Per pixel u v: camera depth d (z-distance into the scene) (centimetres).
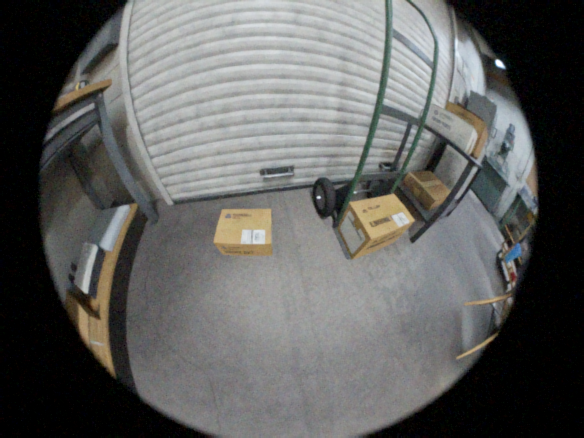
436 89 51.9
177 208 77.5
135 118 36.7
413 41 28.8
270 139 69.1
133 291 32.9
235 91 49.5
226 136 63.0
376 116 34.5
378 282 50.2
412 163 104.7
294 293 49.4
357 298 46.2
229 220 60.0
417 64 41.0
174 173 66.7
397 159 71.0
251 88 50.3
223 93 48.6
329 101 60.6
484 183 84.1
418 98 60.1
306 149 77.4
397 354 21.7
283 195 90.1
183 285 45.3
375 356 24.7
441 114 34.7
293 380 21.5
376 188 77.4
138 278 39.3
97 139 30.3
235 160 72.4
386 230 47.9
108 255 27.6
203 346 27.7
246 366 25.0
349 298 46.6
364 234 49.5
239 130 62.7
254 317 41.1
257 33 32.9
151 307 31.9
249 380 20.1
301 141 73.2
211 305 41.9
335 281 52.8
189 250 58.6
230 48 35.3
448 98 55.7
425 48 29.3
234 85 47.5
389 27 13.0
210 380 16.0
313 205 84.8
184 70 35.3
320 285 51.8
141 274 41.6
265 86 51.0
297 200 87.4
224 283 50.0
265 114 60.3
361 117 69.1
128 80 22.7
